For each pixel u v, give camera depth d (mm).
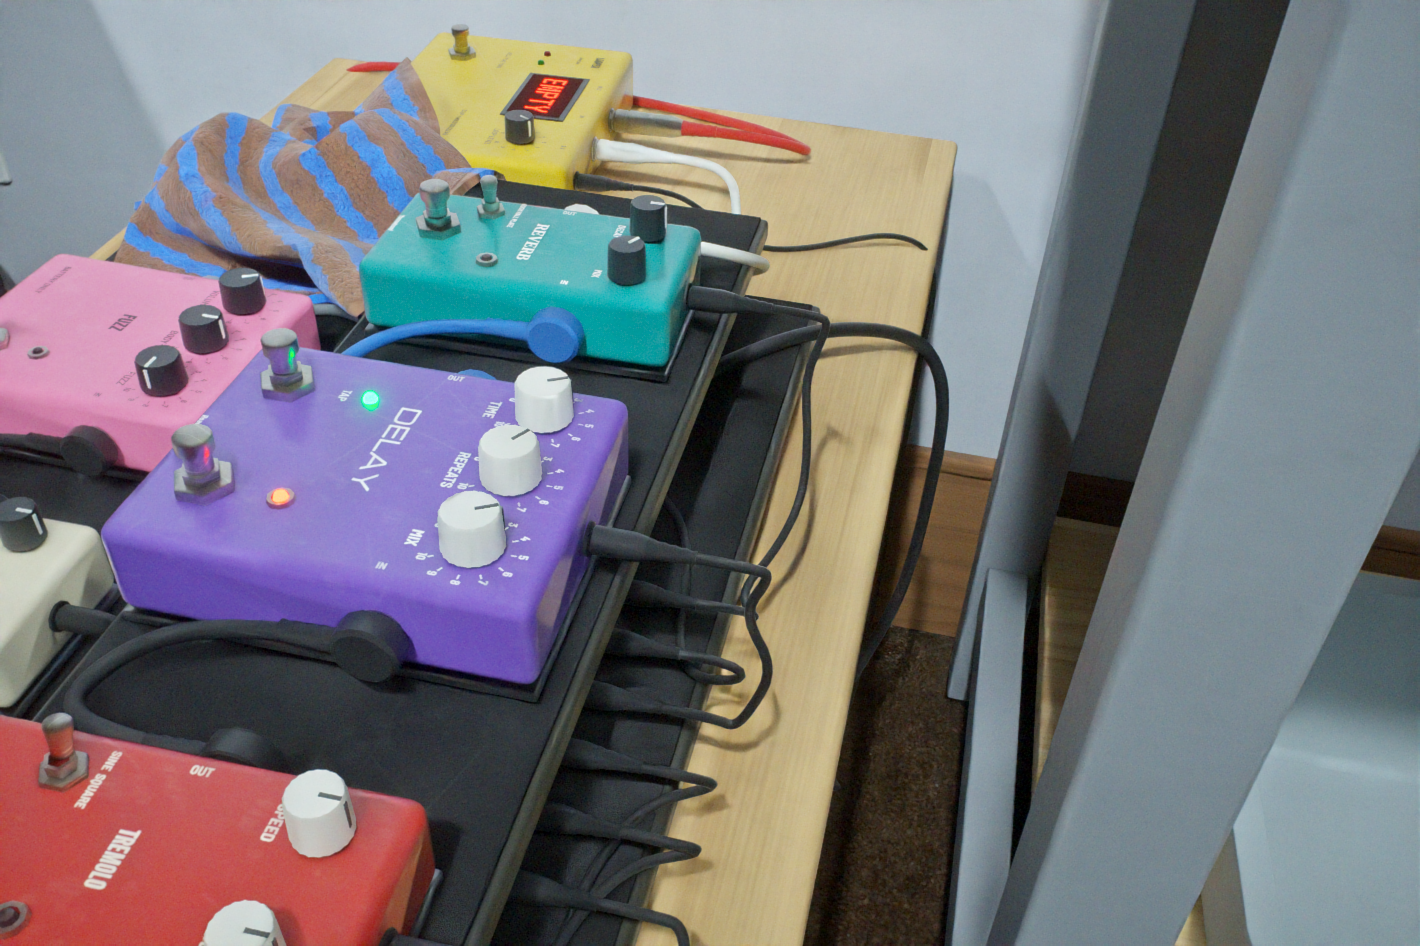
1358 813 749
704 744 431
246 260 600
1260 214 252
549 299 440
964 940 703
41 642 402
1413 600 708
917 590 1073
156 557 334
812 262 681
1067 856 374
